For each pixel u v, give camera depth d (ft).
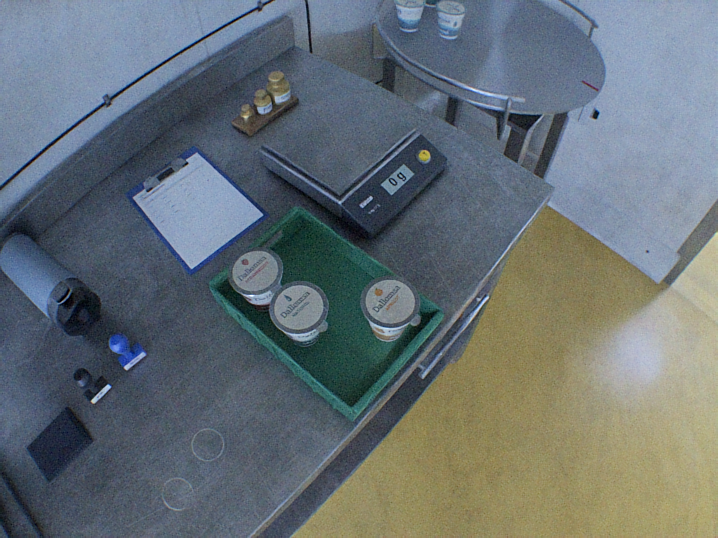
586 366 4.993
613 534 3.994
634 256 5.598
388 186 2.612
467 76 3.302
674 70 3.697
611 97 4.482
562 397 4.831
